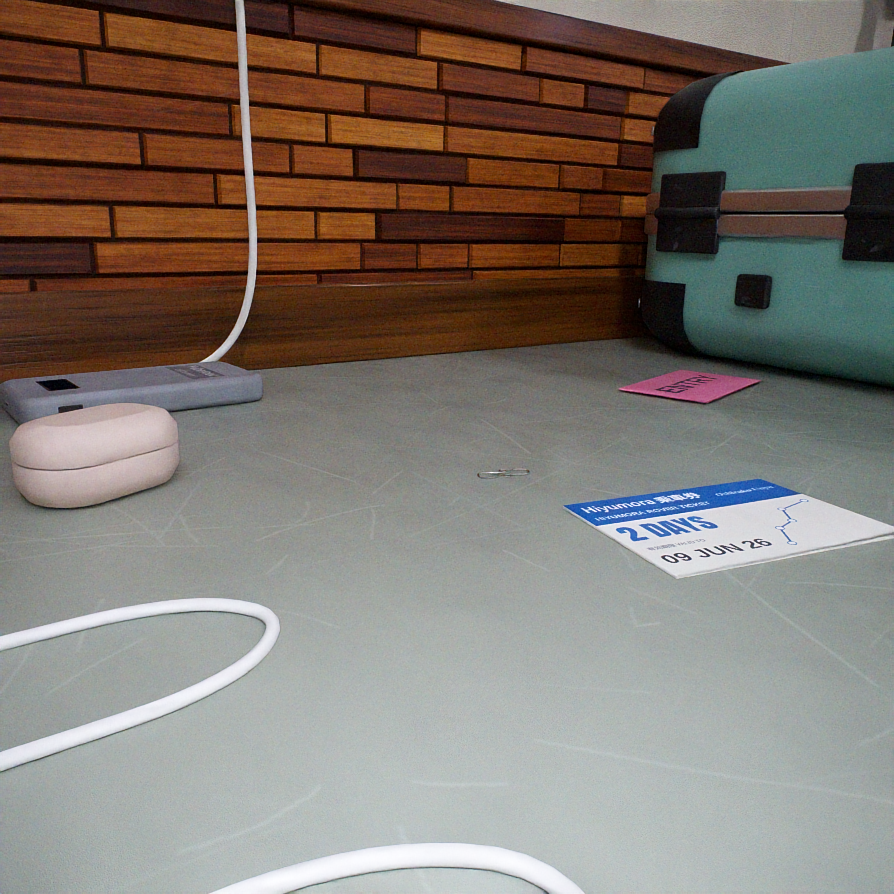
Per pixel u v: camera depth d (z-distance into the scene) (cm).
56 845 13.7
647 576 24.8
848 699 18.4
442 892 12.9
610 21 72.6
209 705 17.8
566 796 15.1
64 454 28.4
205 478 33.4
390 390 51.9
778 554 26.3
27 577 23.9
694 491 32.5
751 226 57.6
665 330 66.5
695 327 63.7
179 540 26.9
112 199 52.3
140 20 50.9
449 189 66.7
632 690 18.6
